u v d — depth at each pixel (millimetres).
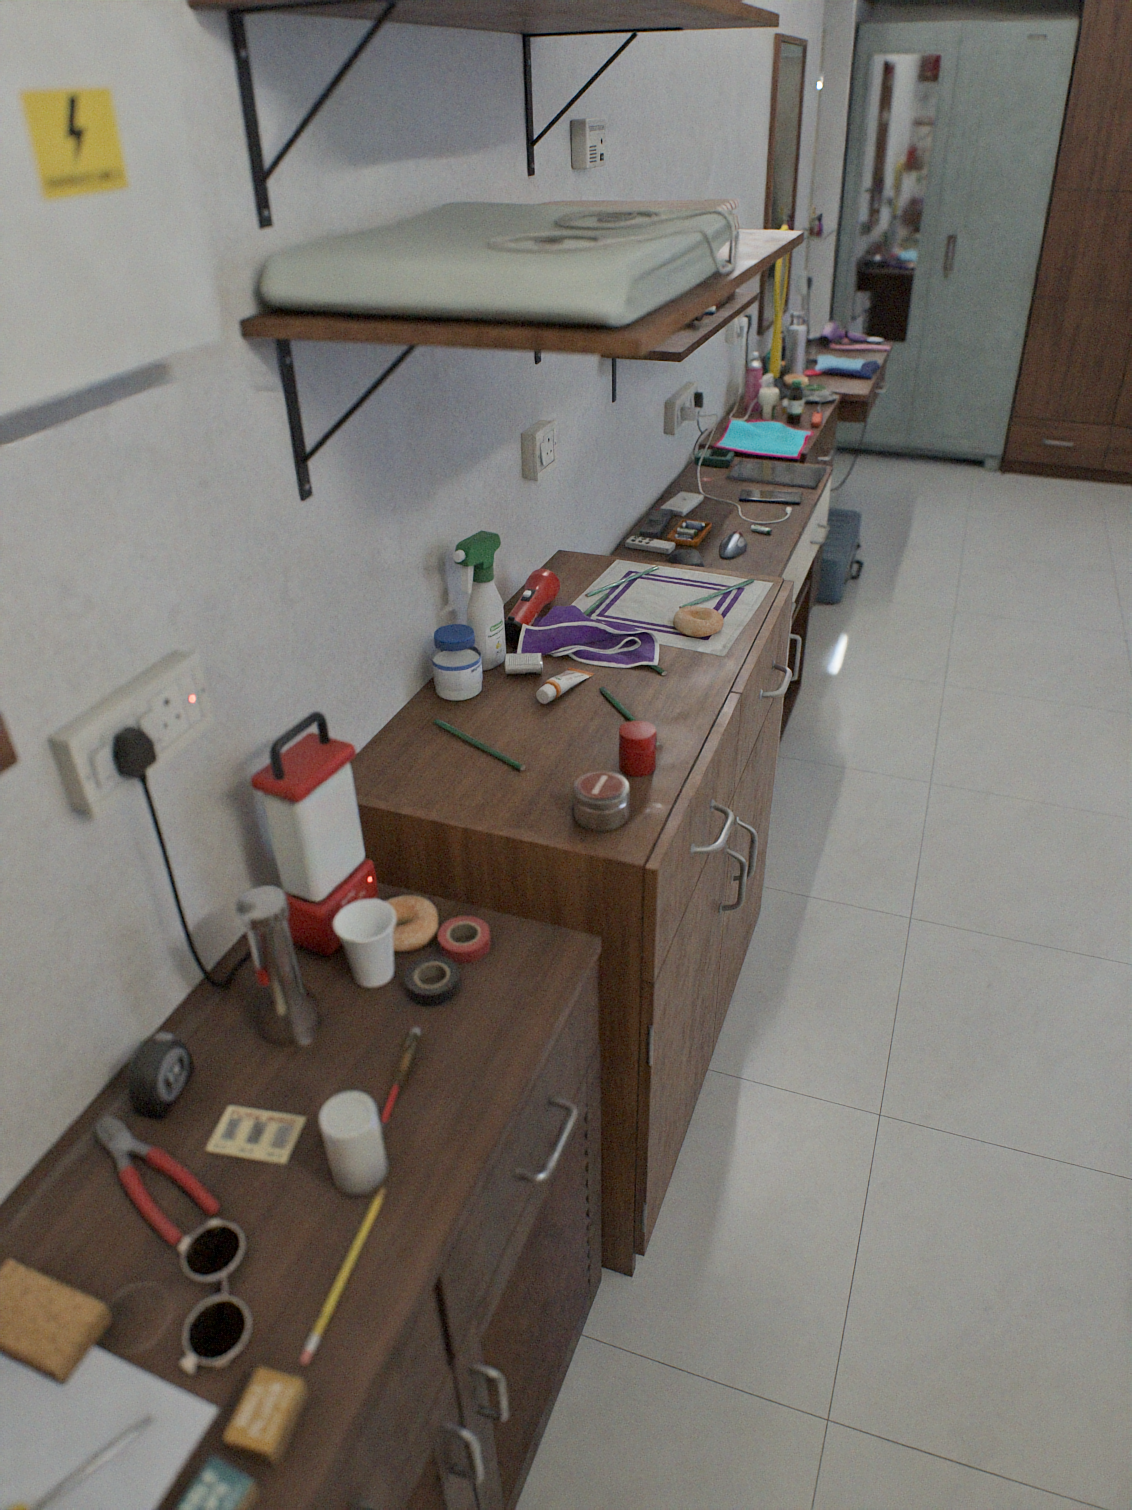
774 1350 1619
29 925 947
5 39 656
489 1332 1130
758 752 1884
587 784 1308
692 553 2281
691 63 2345
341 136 1174
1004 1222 1791
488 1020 1149
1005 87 4347
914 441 5266
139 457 975
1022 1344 1608
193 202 849
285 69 1061
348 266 1030
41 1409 801
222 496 1100
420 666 1608
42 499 877
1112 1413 1511
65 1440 781
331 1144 933
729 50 2624
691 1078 1821
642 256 991
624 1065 1448
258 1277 899
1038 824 2755
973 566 4216
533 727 1517
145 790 1004
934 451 5286
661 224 1202
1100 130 4287
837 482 5124
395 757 1458
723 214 1239
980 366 4970
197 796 1150
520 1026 1141
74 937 1005
